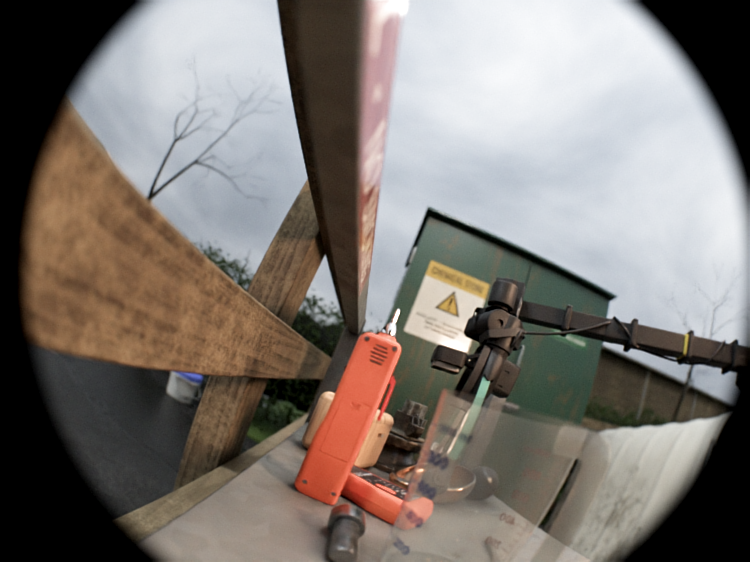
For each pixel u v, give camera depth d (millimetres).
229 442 503
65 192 77
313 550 173
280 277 582
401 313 1823
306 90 119
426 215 2040
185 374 2396
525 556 236
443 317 1834
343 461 293
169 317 187
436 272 1905
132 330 150
